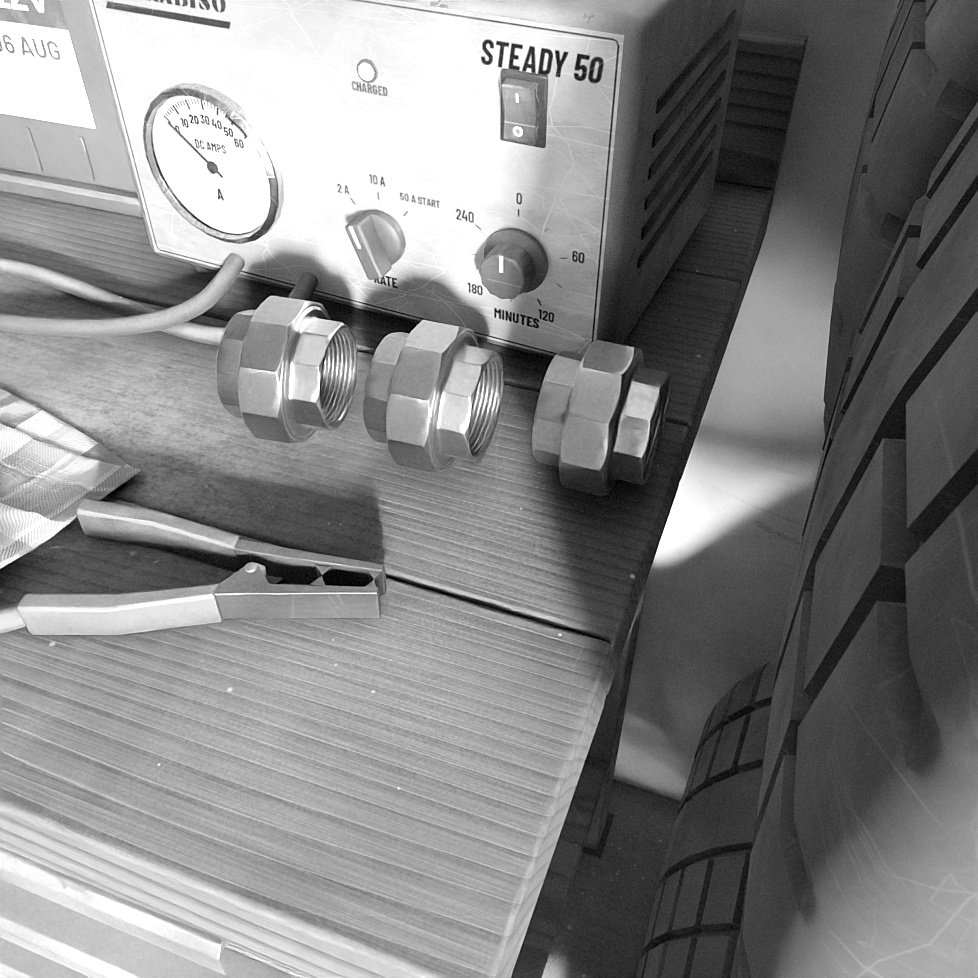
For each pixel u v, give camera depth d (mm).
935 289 202
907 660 146
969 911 130
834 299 371
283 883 324
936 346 184
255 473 473
